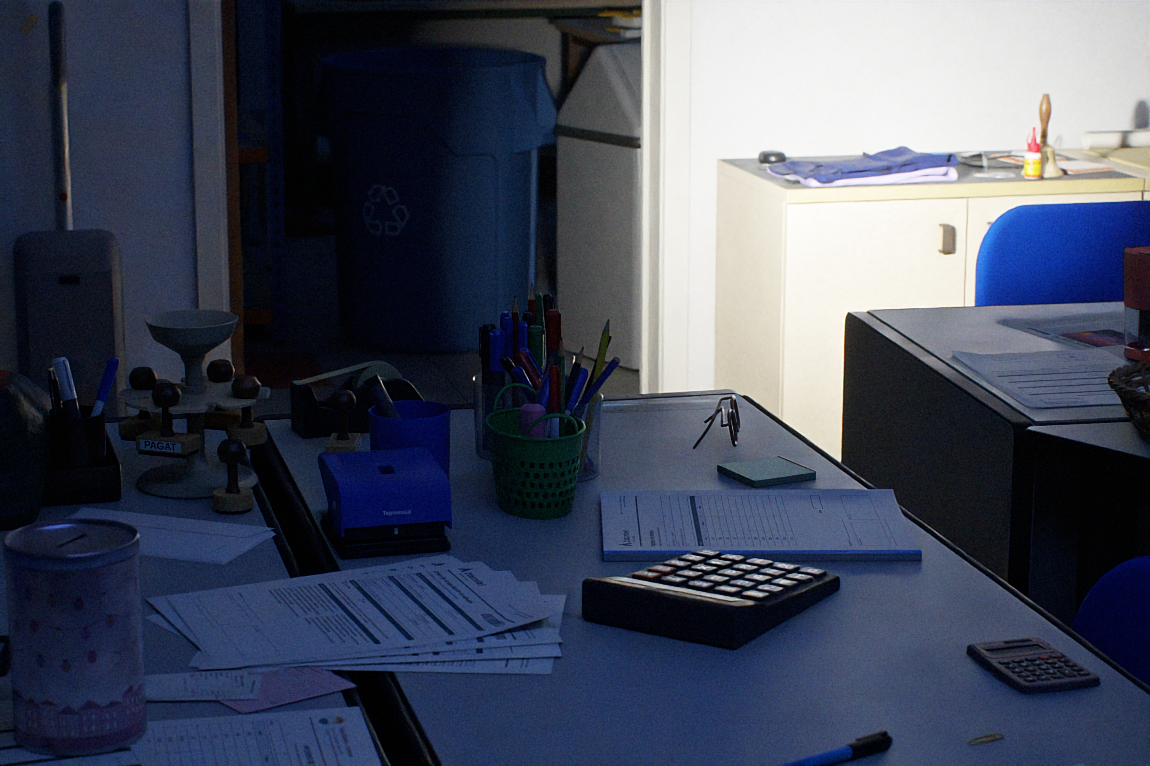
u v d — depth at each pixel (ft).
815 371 15.493
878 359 10.936
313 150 29.572
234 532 7.771
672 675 6.523
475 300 21.956
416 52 23.192
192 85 15.634
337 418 9.057
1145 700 6.328
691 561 7.306
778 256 15.412
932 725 6.157
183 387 8.314
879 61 16.749
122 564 5.908
